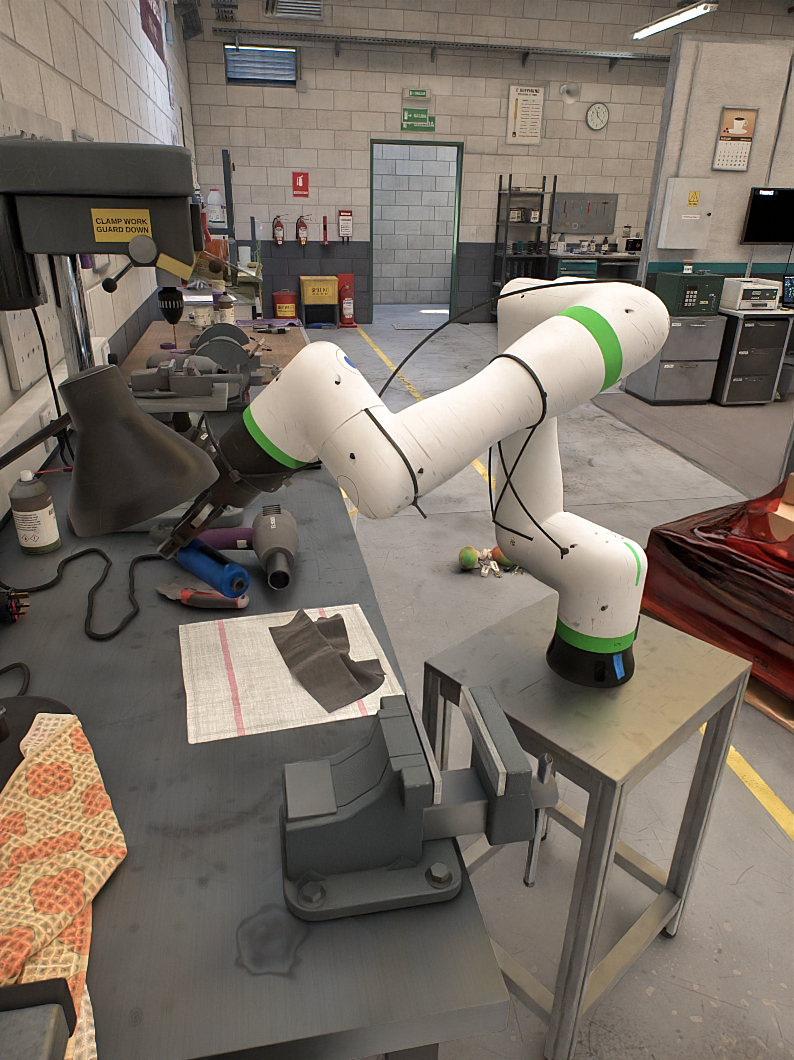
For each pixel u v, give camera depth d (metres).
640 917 1.501
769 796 2.002
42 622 1.078
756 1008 1.473
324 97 8.262
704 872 1.770
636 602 1.201
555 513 1.294
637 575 1.171
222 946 0.618
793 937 1.617
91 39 2.663
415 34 8.172
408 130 8.561
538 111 8.737
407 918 0.645
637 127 9.032
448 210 10.805
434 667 1.287
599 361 0.944
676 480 4.286
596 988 1.364
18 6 1.763
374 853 0.663
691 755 2.146
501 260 9.400
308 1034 0.554
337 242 8.934
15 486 1.239
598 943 1.595
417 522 3.658
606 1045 1.402
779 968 1.551
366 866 0.669
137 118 3.721
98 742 0.845
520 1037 1.413
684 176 5.595
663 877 1.591
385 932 0.633
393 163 10.399
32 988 0.227
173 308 1.282
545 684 1.247
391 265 10.981
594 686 1.240
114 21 3.191
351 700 0.916
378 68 8.243
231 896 0.662
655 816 1.930
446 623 2.790
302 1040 0.553
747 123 5.507
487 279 9.469
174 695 0.927
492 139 8.777
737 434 5.173
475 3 8.156
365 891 0.651
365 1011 0.571
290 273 8.982
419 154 10.413
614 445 4.885
